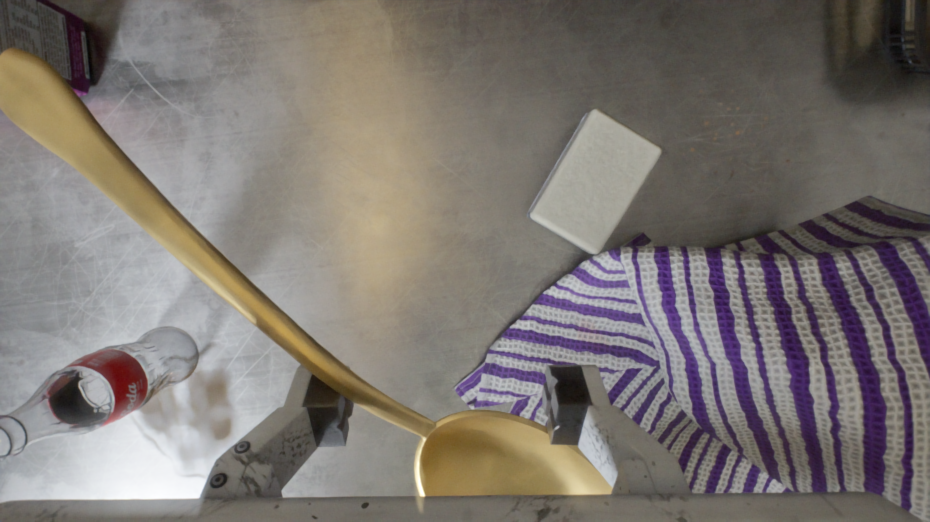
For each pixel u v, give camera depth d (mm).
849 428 296
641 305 366
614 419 128
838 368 291
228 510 98
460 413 146
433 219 422
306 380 137
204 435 444
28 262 425
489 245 425
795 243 389
